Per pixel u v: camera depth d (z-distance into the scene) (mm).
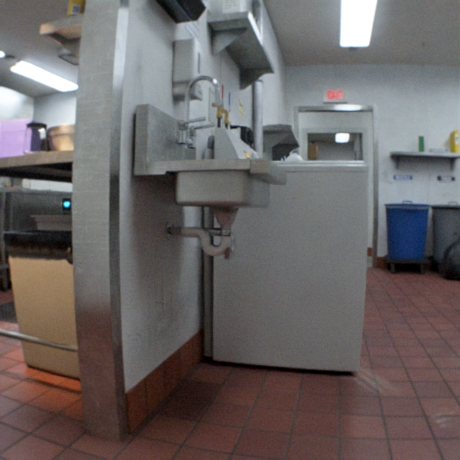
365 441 1088
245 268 1706
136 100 1177
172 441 1116
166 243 1444
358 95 4919
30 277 1521
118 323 1106
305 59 4872
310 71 5068
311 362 1647
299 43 4365
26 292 1535
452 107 4590
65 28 1244
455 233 3930
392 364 1714
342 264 1597
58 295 1488
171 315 1499
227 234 1305
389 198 4885
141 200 1242
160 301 1398
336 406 1341
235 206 1172
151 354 1323
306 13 3595
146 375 1282
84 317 1092
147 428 1186
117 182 1091
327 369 1630
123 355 1133
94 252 1071
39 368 1570
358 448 1052
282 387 1527
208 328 1824
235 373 1677
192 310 1732
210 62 1893
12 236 1508
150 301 1318
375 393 1425
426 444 1023
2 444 977
